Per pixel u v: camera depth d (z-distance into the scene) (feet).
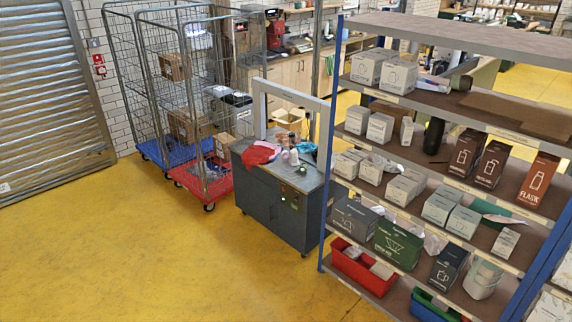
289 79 15.679
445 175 5.201
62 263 8.786
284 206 8.461
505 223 5.705
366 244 7.218
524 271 4.885
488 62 15.119
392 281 7.693
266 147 8.946
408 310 7.431
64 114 11.032
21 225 9.959
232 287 8.273
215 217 10.428
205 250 9.279
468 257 6.675
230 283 8.372
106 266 8.740
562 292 4.574
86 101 11.379
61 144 11.286
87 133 11.793
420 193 6.463
